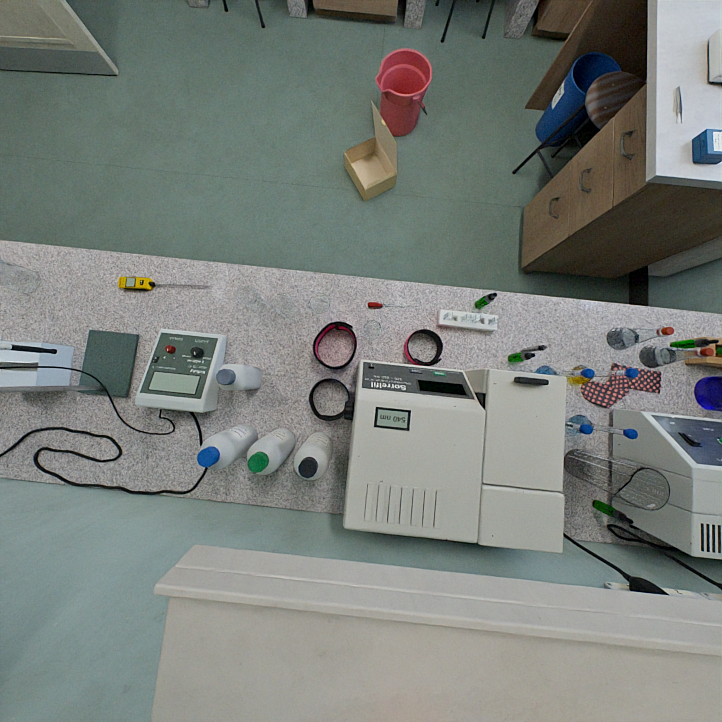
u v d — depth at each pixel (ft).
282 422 2.148
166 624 0.503
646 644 0.458
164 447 2.128
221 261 5.182
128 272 2.251
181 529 1.707
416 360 2.096
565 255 4.394
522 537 1.524
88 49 5.065
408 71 4.913
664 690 0.496
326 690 0.494
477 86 5.522
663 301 4.568
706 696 0.496
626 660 0.501
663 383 2.186
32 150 5.367
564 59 4.628
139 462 2.118
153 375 1.992
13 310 2.219
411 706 0.493
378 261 5.192
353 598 0.479
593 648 0.502
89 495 1.999
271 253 5.199
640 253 4.120
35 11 4.559
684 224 3.395
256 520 1.899
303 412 2.156
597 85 3.793
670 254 4.064
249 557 0.556
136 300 2.230
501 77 5.542
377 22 5.643
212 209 5.272
